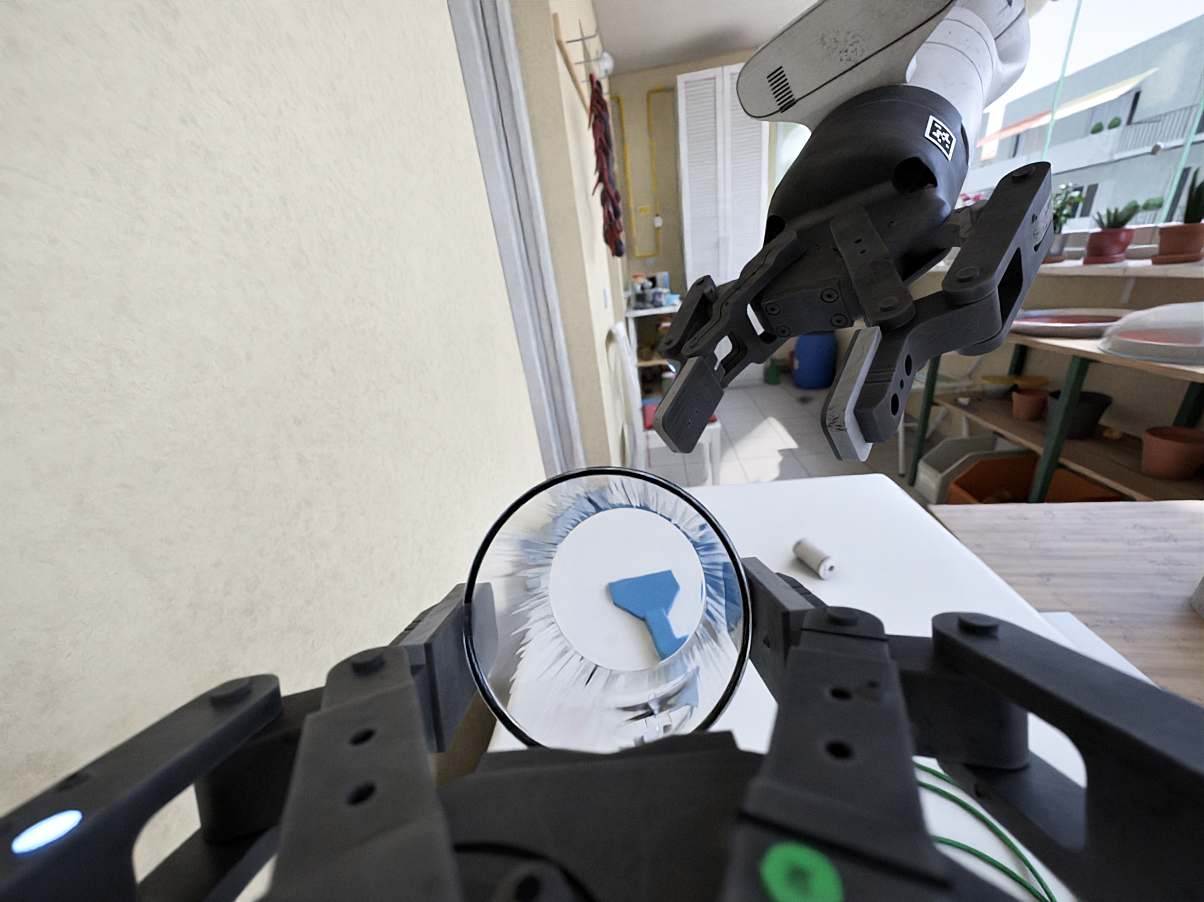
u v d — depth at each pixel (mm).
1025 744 64
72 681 154
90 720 158
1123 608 466
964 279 119
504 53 1208
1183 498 1101
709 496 628
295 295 264
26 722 142
